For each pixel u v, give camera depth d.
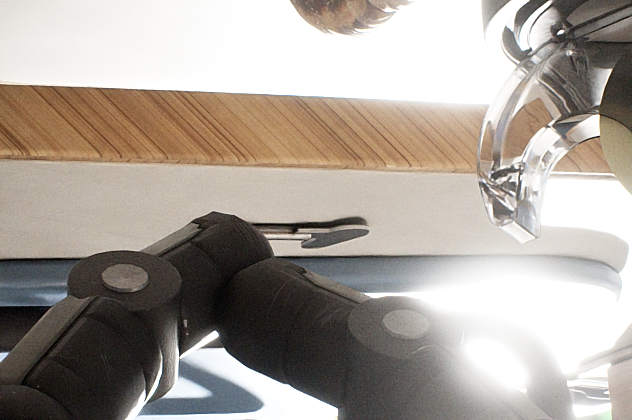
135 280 0.252
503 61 0.507
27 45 0.486
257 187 0.646
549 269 0.788
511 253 0.782
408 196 0.675
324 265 0.756
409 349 0.244
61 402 0.230
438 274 0.771
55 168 0.602
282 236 0.698
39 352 0.236
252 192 0.652
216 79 0.527
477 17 0.494
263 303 0.255
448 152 0.646
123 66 0.510
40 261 0.722
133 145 0.602
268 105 0.624
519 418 0.232
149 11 0.470
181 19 0.477
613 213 0.726
